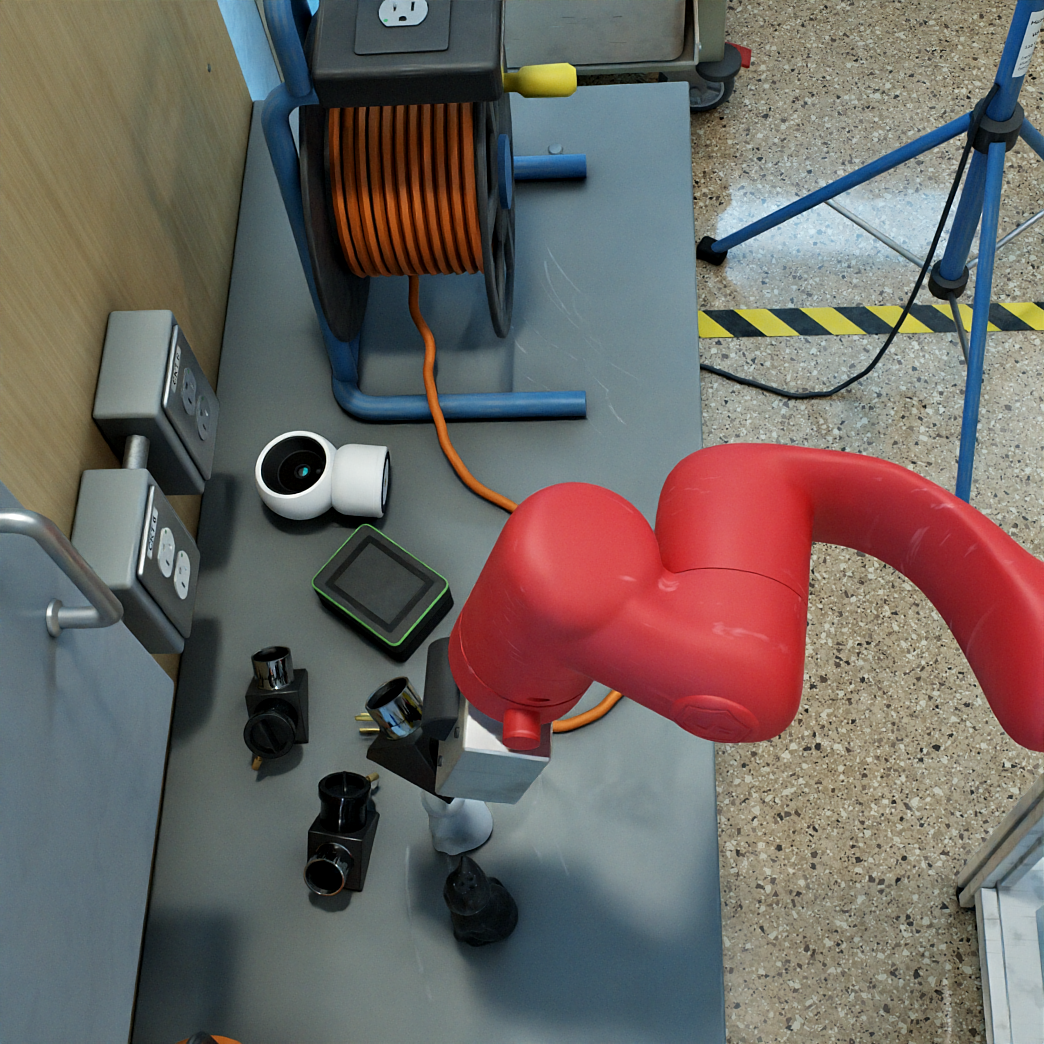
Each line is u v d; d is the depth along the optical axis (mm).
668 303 1333
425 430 1297
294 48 987
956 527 676
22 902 630
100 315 1056
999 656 666
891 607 2053
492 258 1124
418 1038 1071
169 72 1222
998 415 2170
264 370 1340
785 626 656
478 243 1163
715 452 699
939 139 1842
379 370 1329
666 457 1263
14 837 623
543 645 662
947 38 2495
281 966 1103
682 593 656
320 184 1132
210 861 1143
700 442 1267
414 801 1149
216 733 1189
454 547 1244
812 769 1962
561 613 639
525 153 1424
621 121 1431
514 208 1334
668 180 1394
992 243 1825
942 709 1982
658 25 1988
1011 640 654
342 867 1086
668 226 1370
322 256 1135
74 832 688
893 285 2286
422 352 1333
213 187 1344
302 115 1087
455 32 1016
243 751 1180
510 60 2056
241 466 1297
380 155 1142
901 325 2252
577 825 1130
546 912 1103
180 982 1104
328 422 1309
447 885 1017
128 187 1119
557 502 657
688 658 642
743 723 653
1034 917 1711
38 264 948
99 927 718
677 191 1387
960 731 1967
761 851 1920
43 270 956
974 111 1772
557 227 1381
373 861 1131
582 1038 1061
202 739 1188
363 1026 1078
